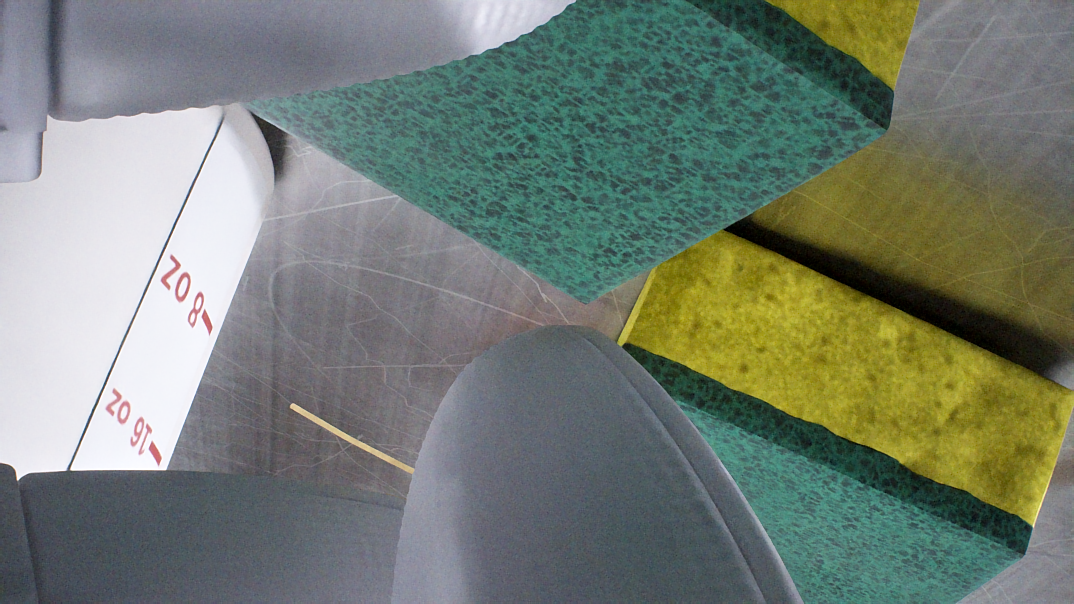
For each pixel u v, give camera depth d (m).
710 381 0.272
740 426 0.270
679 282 0.278
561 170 0.220
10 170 0.087
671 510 0.082
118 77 0.085
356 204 0.329
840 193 0.264
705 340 0.275
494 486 0.084
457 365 0.378
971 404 0.277
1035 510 0.272
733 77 0.191
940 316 0.284
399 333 0.375
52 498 0.115
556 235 0.235
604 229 0.229
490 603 0.078
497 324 0.352
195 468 0.526
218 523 0.118
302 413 0.438
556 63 0.201
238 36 0.086
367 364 0.397
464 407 0.091
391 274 0.350
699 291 0.278
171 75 0.086
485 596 0.079
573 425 0.087
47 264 0.269
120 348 0.280
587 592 0.078
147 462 0.290
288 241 0.355
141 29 0.083
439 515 0.085
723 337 0.276
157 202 0.286
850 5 0.193
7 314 0.263
